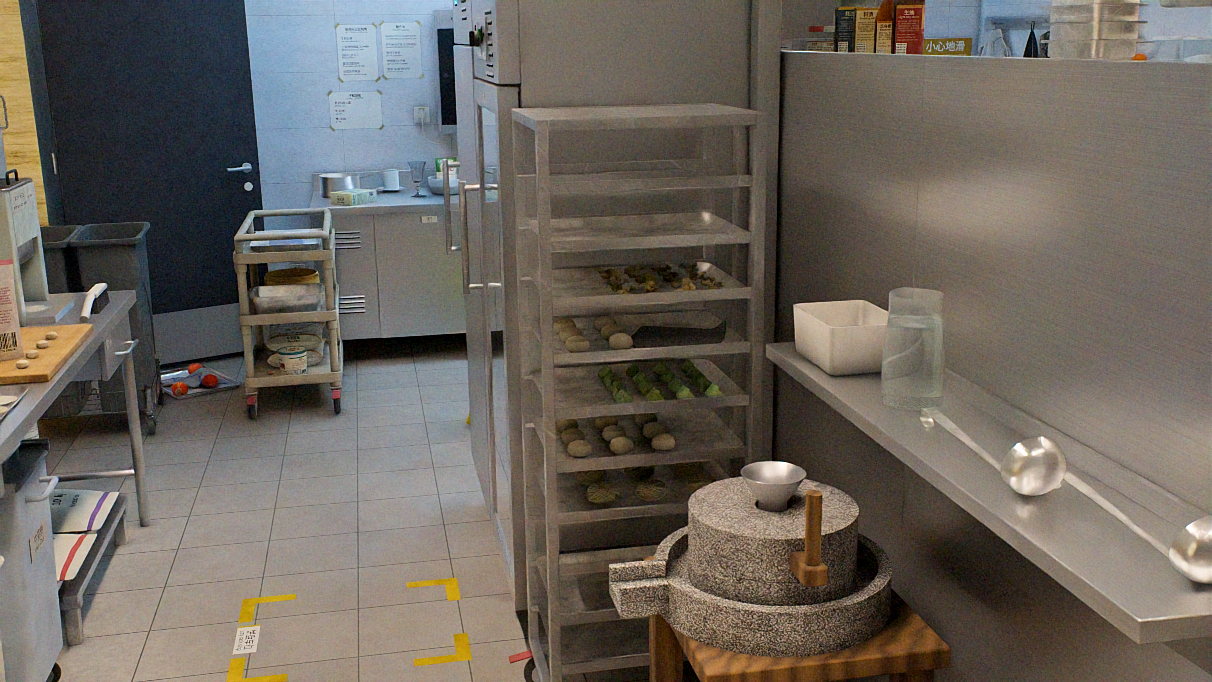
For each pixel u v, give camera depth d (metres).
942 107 2.240
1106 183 1.765
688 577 2.356
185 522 4.413
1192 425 1.614
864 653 2.164
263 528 4.346
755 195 2.647
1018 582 2.079
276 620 3.661
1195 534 1.433
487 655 3.432
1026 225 1.982
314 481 4.794
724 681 2.107
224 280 6.551
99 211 6.113
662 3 3.033
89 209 6.084
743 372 3.310
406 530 4.305
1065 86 1.852
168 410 5.742
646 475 3.024
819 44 3.200
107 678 3.354
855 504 2.322
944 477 1.832
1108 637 1.832
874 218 2.566
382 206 6.245
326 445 5.213
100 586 3.914
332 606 3.743
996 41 7.055
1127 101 1.707
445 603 3.749
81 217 6.069
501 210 3.079
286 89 6.709
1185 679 1.665
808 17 9.275
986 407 2.118
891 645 2.190
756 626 2.148
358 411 5.678
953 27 7.363
